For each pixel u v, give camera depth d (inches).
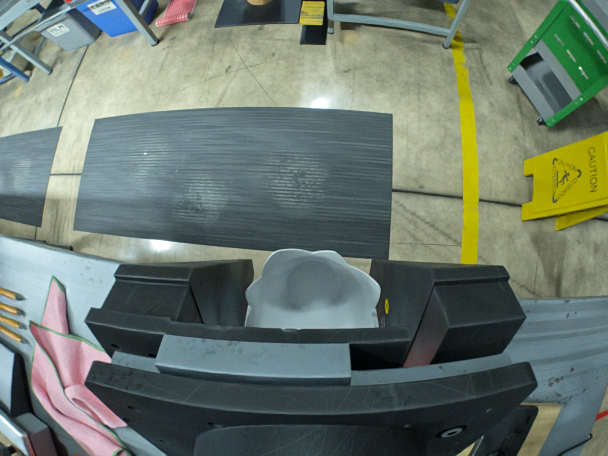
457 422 2.29
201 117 52.09
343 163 49.45
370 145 49.50
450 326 2.74
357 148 49.63
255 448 1.98
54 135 54.90
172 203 50.63
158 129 52.43
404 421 2.13
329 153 49.82
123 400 2.12
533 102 45.63
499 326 2.77
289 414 1.98
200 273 3.52
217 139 51.33
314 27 52.57
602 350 11.25
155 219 50.54
